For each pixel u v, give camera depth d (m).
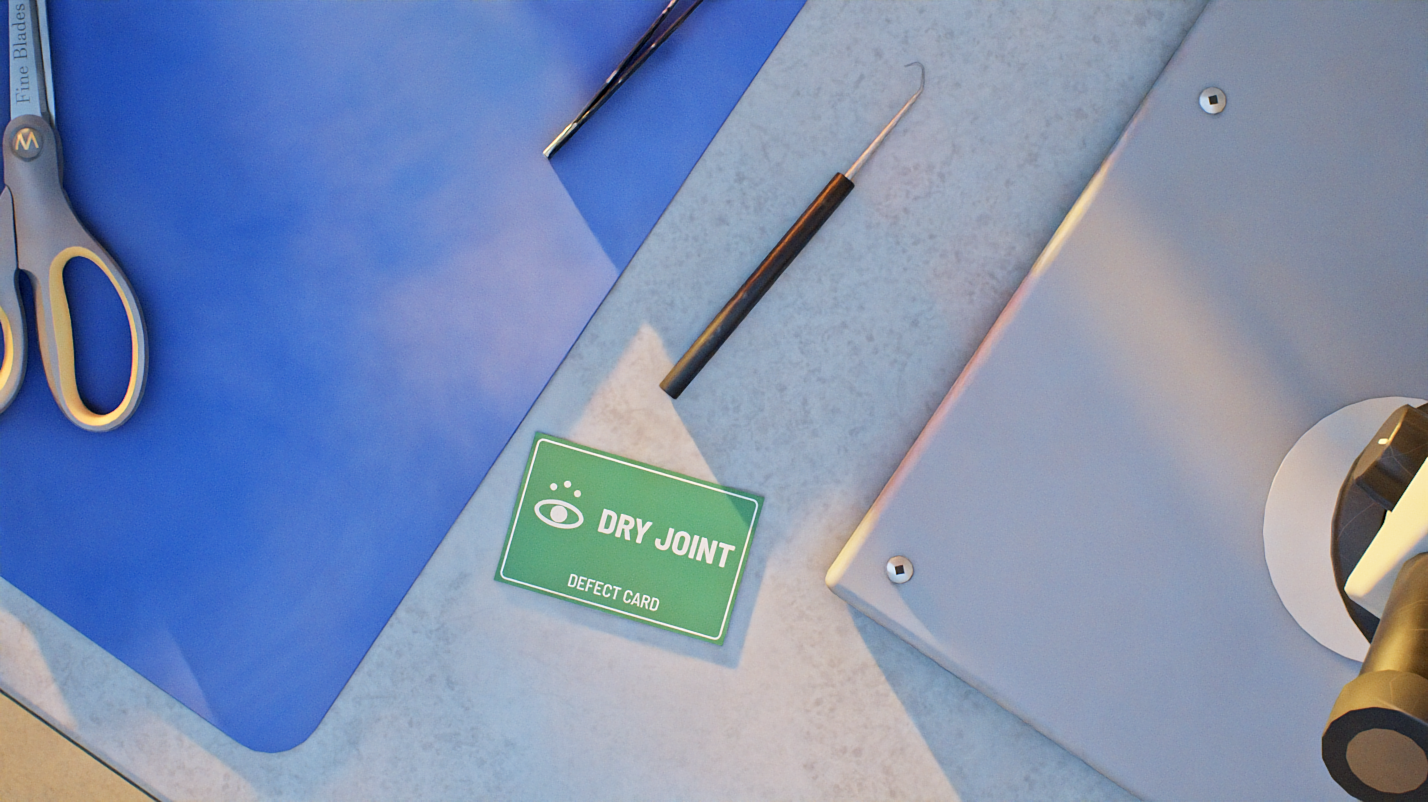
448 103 1.131
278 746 1.127
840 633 1.130
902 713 1.129
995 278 1.132
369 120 1.131
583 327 1.130
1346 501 0.982
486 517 1.130
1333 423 1.115
